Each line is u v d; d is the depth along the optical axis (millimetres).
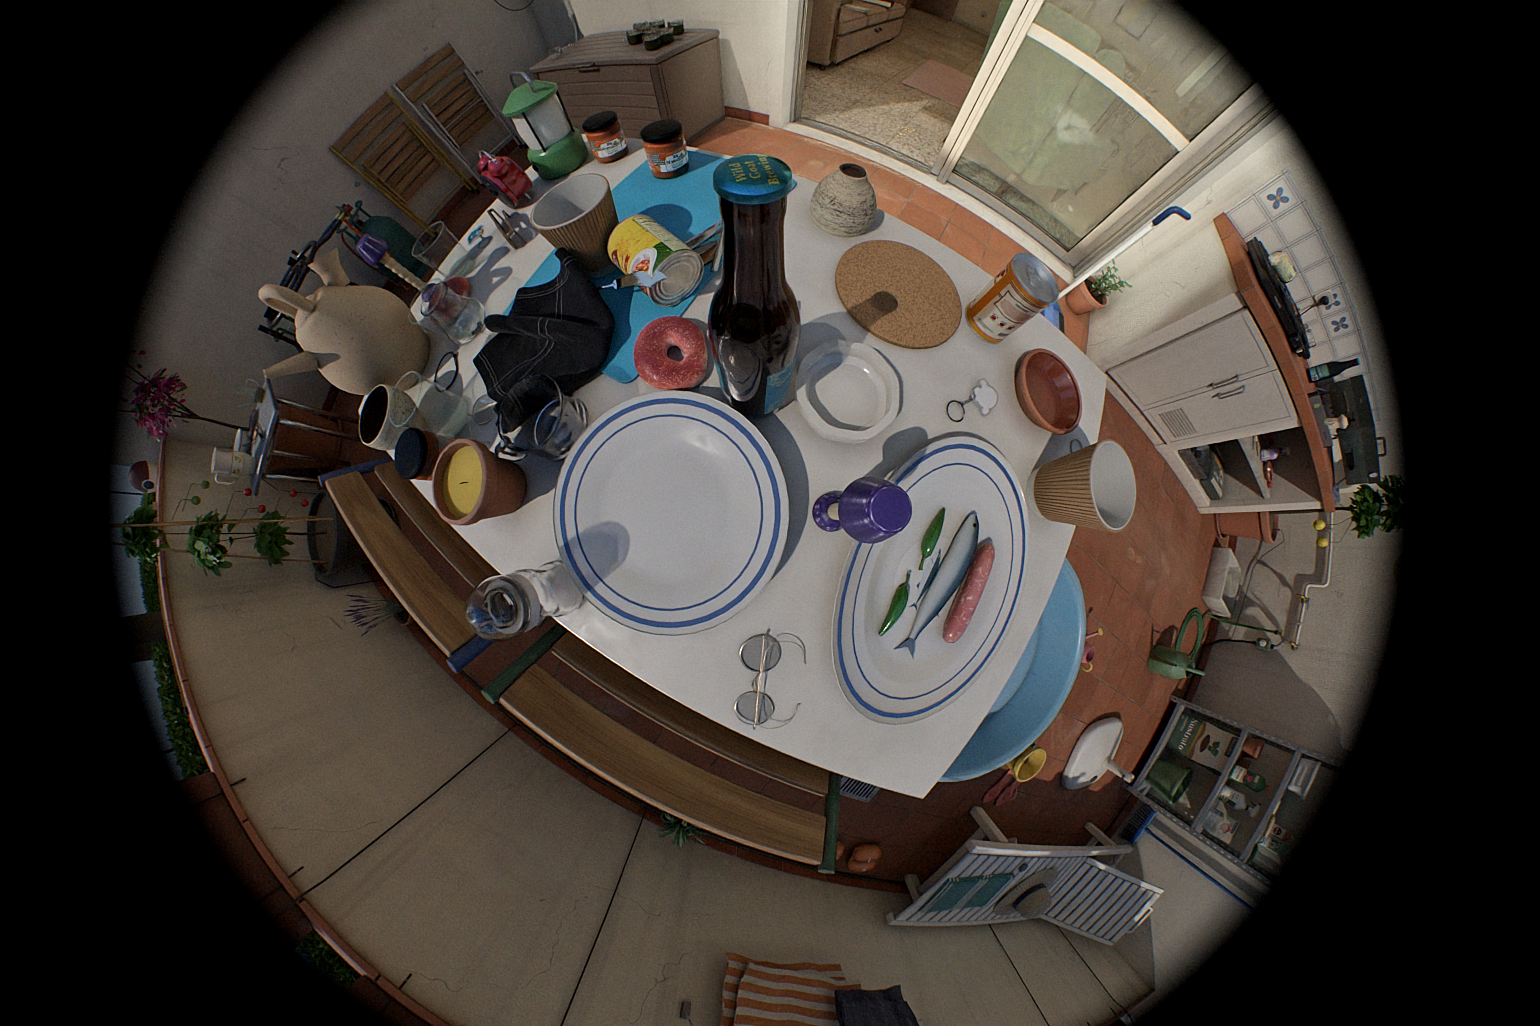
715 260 351
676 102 937
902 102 1288
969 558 311
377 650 760
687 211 368
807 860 237
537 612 244
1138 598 1040
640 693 349
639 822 891
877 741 320
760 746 355
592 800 880
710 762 1011
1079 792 954
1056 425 334
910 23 1536
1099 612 1040
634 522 319
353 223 636
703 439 318
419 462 267
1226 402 579
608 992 248
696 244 350
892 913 690
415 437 266
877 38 1242
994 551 311
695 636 331
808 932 613
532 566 337
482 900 328
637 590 306
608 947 377
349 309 201
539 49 786
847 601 312
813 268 363
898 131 1249
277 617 445
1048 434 347
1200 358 586
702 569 314
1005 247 1176
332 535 749
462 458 275
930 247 368
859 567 315
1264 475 578
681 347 337
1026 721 876
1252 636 660
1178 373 716
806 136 1232
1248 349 381
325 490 731
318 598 662
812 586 335
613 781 246
